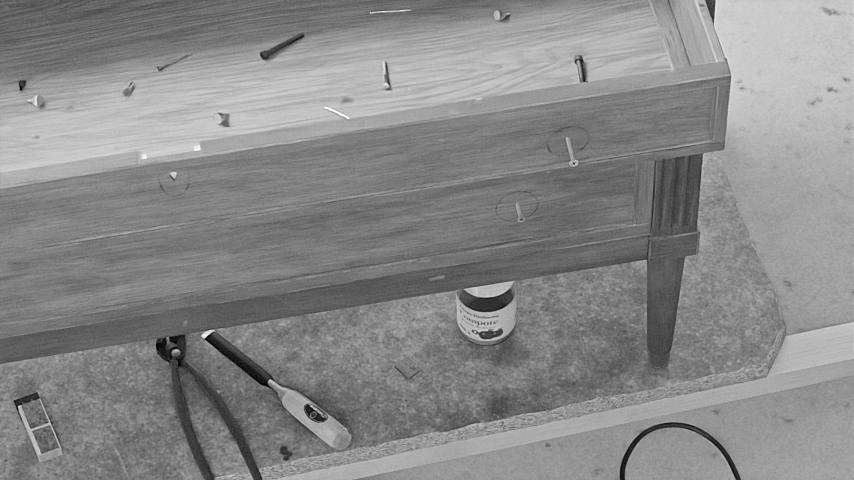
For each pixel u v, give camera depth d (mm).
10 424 3475
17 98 2790
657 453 3523
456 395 3499
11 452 3447
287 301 3227
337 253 3179
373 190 2705
